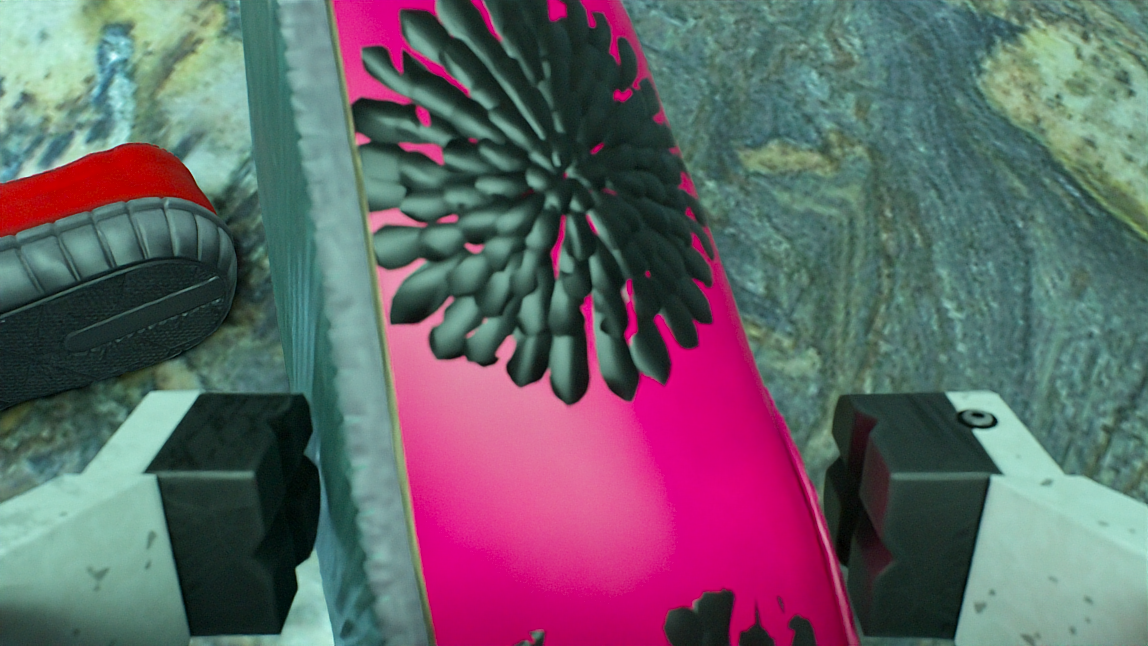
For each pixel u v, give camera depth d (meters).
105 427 0.293
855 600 0.090
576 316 0.076
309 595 0.278
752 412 0.085
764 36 0.355
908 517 0.082
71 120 0.330
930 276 0.323
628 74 0.086
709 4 0.359
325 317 0.072
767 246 0.324
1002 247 0.328
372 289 0.078
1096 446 0.304
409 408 0.075
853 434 0.091
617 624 0.077
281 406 0.091
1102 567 0.072
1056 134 0.345
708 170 0.334
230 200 0.322
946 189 0.335
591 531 0.077
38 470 0.288
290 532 0.091
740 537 0.080
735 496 0.080
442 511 0.076
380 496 0.074
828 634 0.085
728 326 0.086
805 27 0.357
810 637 0.082
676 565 0.078
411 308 0.074
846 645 0.088
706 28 0.355
